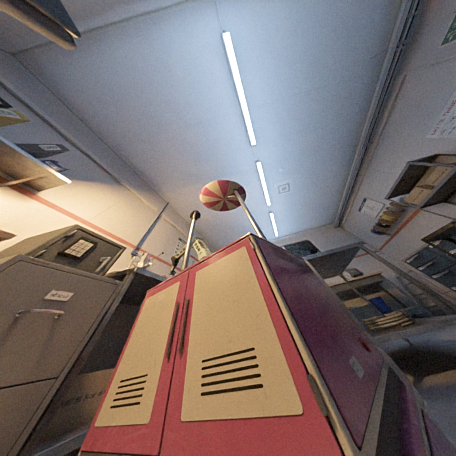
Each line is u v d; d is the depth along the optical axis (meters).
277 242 4.515
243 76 1.713
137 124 1.852
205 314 0.348
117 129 1.850
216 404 0.216
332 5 1.456
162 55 1.481
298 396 0.173
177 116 1.871
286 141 2.391
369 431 0.163
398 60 1.701
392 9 1.552
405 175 1.981
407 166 1.829
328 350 0.232
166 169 2.348
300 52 1.658
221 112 1.930
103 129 1.823
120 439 0.271
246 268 0.367
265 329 0.244
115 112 1.729
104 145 1.907
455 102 1.495
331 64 1.787
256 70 1.697
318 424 0.152
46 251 0.588
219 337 0.286
